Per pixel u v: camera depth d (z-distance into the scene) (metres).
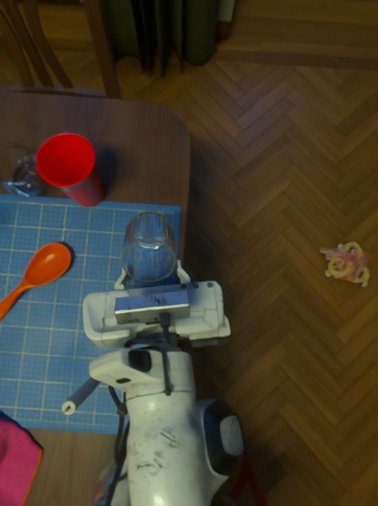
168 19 1.322
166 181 0.615
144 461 0.303
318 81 1.462
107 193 0.611
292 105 1.446
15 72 1.465
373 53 1.482
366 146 1.420
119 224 0.600
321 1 1.518
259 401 1.274
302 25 1.500
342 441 1.255
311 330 1.312
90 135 0.627
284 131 1.429
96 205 0.605
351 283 1.338
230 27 1.498
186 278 0.443
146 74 1.465
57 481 0.543
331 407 1.272
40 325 0.575
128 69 1.468
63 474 0.544
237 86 1.458
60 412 0.555
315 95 1.453
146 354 0.337
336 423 1.264
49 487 0.542
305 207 1.382
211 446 0.339
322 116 1.439
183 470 0.299
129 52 1.427
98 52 0.680
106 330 0.389
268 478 1.236
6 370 0.564
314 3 1.516
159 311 0.349
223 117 1.437
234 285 1.336
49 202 0.606
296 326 1.314
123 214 0.603
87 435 0.553
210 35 1.304
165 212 0.603
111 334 0.381
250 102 1.447
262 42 1.488
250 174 1.402
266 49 1.483
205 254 1.354
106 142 0.625
